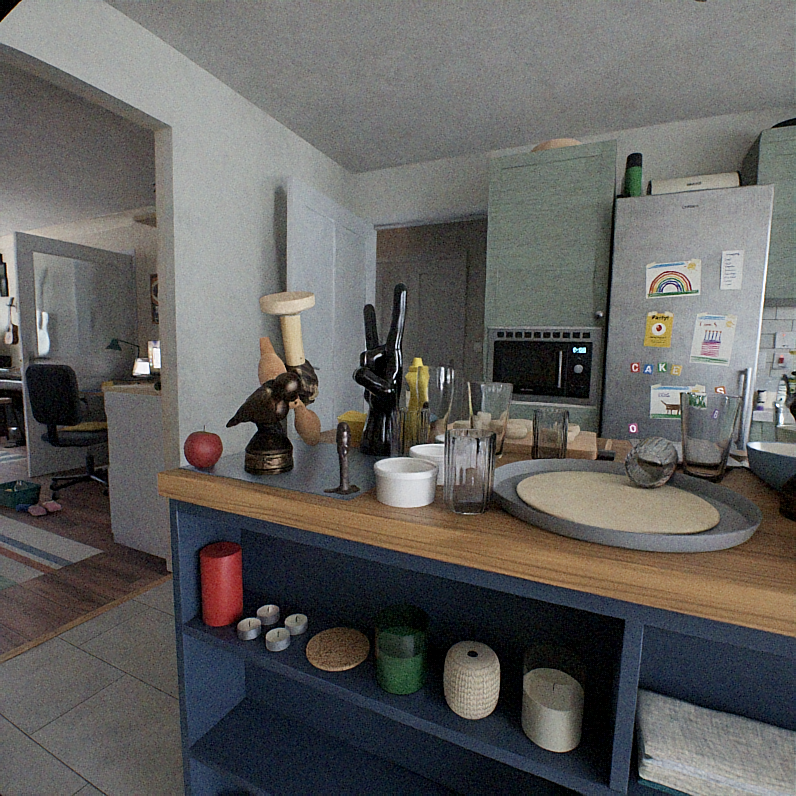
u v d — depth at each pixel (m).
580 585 0.448
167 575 2.143
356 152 2.881
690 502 0.582
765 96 2.117
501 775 0.675
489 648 0.599
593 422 2.171
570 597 0.472
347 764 0.752
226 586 0.738
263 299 0.750
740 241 1.796
